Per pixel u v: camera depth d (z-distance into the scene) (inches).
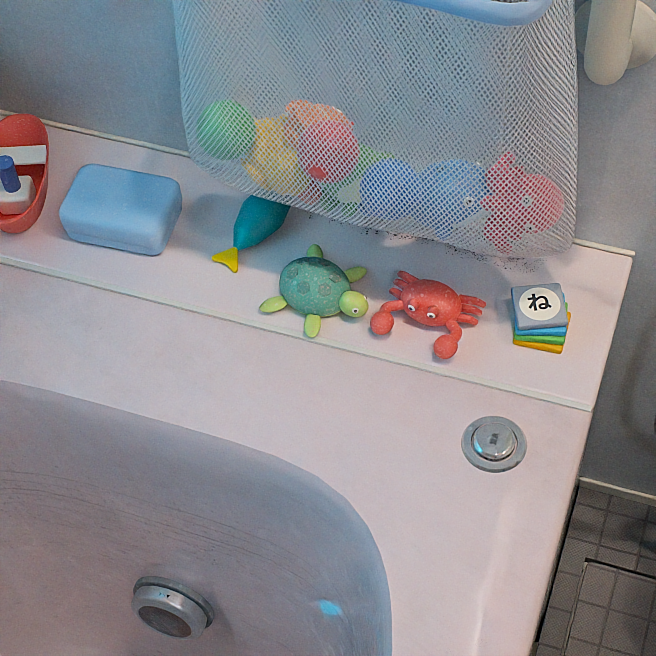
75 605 58.99
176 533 51.29
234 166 48.26
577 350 46.74
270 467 45.28
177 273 49.75
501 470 44.03
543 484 43.72
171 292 49.24
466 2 34.45
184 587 54.46
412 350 47.12
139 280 49.66
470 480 43.95
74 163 53.34
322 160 42.33
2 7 49.81
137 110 52.13
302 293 47.46
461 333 46.64
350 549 44.63
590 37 37.98
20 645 60.06
